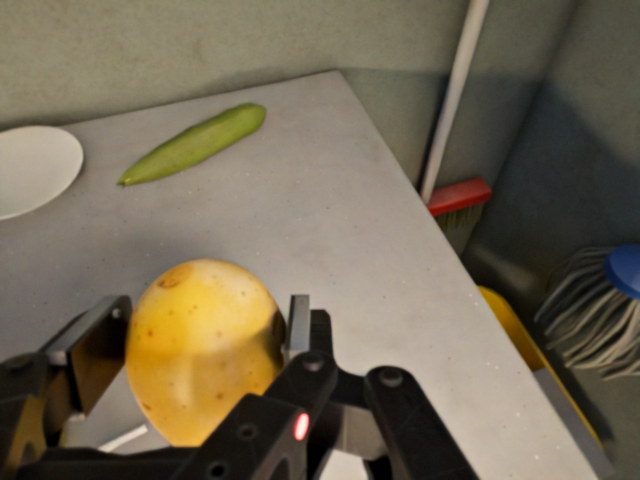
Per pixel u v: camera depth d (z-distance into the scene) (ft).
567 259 2.285
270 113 1.654
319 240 1.294
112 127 1.621
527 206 2.685
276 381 0.321
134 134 1.596
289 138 1.568
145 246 1.293
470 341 1.096
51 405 0.349
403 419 0.283
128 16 1.432
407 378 0.324
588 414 2.666
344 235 1.303
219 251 1.277
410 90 2.065
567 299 2.195
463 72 1.913
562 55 2.138
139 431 0.970
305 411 0.281
